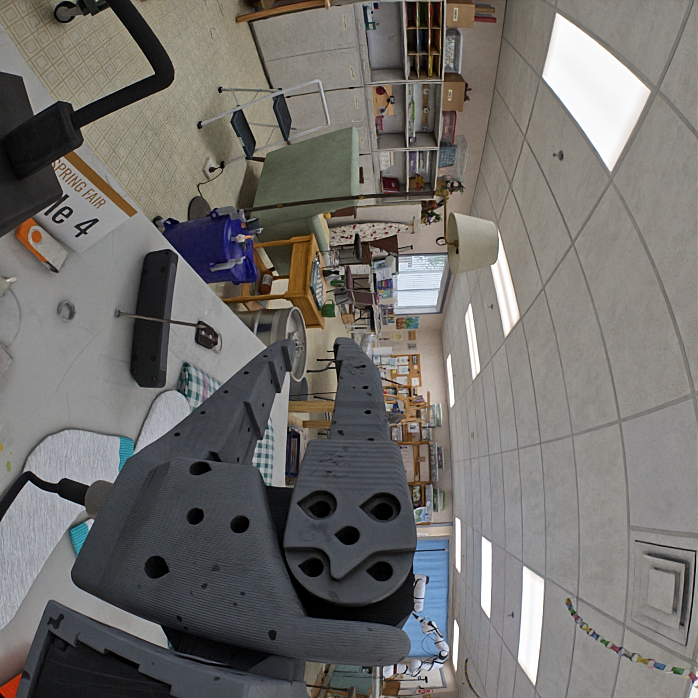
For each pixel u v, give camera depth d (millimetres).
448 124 3140
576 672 1288
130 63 957
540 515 2485
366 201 4179
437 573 3770
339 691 3081
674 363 1095
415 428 7722
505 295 3557
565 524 2015
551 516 2270
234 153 2086
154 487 54
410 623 3535
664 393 1159
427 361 8538
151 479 58
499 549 3500
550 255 2363
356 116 3005
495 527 3762
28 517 162
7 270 171
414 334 8847
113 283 299
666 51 707
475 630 3980
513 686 2137
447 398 8025
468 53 2537
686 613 689
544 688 1582
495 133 3149
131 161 1109
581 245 1878
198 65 1478
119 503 55
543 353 2616
